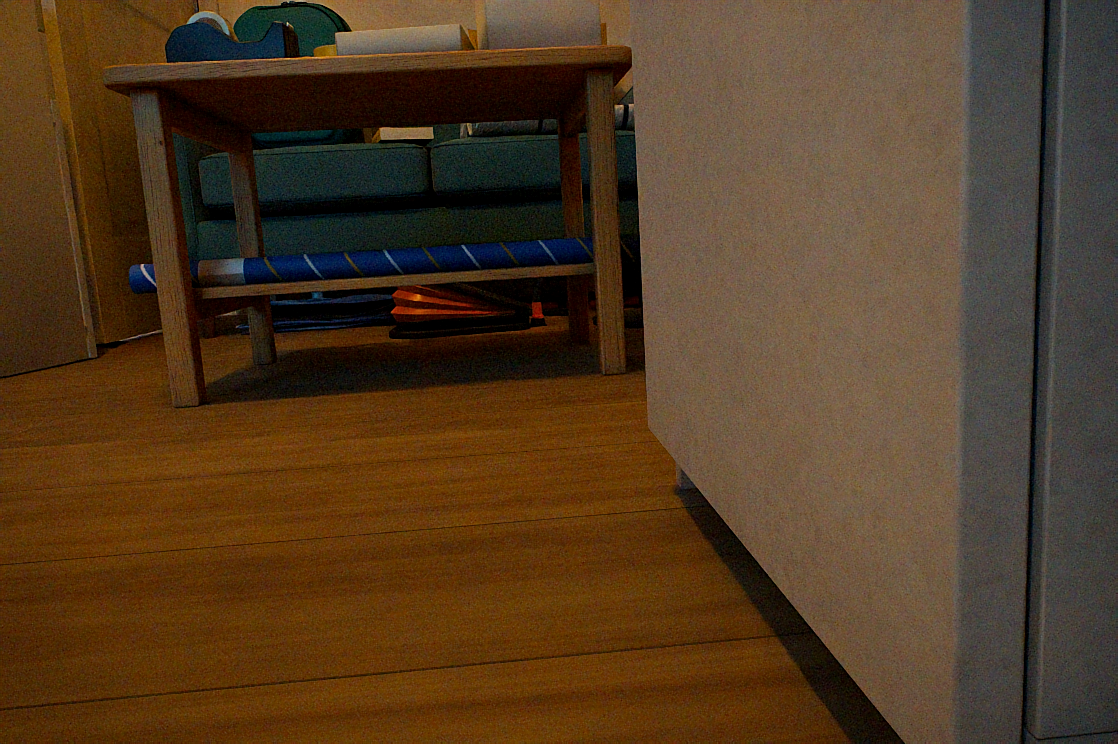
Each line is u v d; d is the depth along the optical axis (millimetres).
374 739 308
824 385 254
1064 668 189
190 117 1100
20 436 914
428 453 729
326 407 975
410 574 461
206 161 1792
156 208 990
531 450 717
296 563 488
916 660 207
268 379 1226
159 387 1213
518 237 1895
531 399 948
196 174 1838
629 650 362
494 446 739
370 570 470
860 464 232
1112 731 193
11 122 1458
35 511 626
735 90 324
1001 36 167
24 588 475
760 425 323
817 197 249
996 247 174
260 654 379
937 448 189
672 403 494
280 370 1314
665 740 296
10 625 426
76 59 1781
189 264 1085
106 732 323
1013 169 172
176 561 503
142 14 2150
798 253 269
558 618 397
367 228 1866
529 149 1837
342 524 553
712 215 372
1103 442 181
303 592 445
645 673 342
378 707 329
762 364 315
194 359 1026
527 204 1890
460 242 1887
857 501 236
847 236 230
